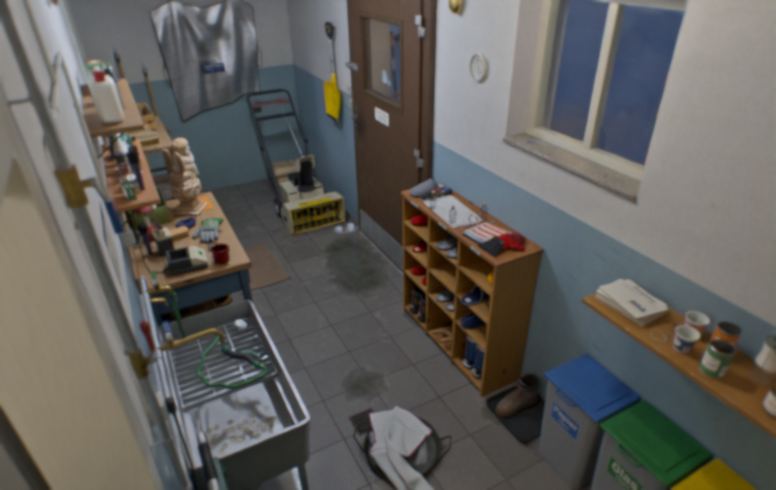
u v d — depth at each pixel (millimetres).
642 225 1990
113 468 1046
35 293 815
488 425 2750
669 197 1855
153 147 3076
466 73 2721
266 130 5393
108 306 1233
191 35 4625
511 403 2780
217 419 2296
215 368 2331
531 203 2533
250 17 4783
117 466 1048
